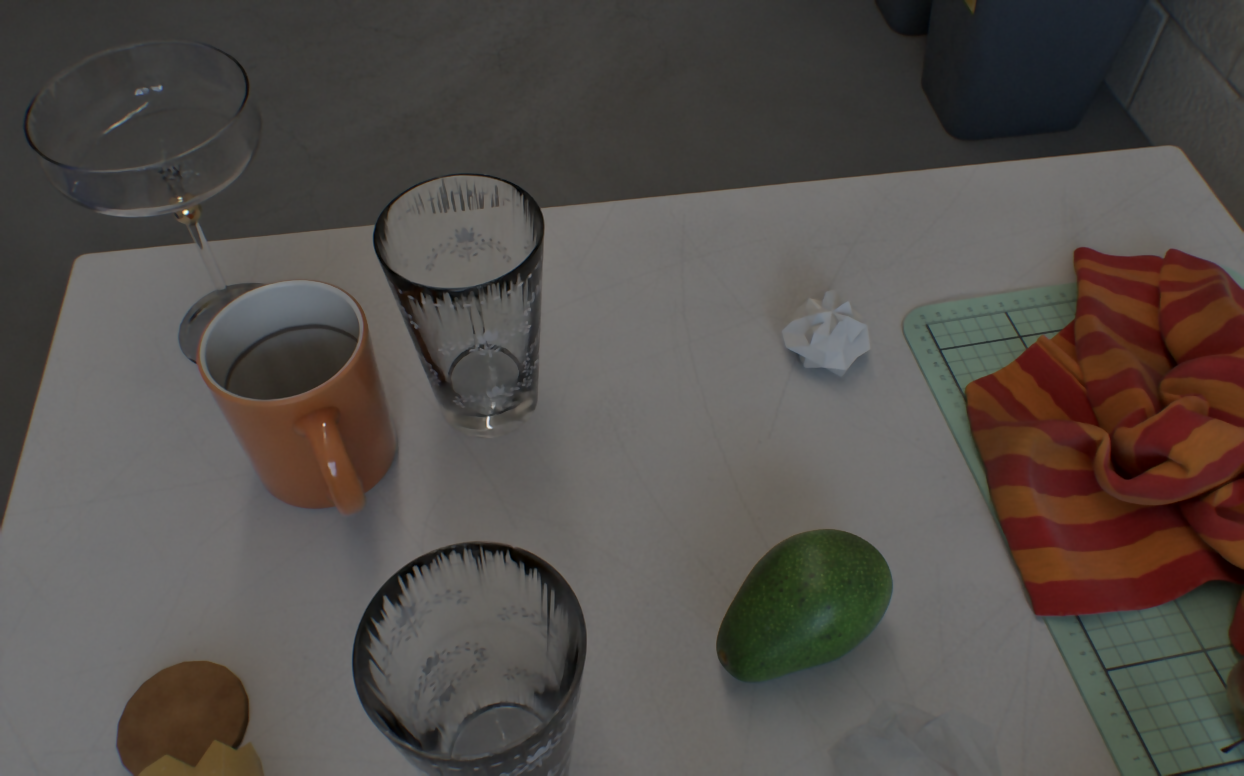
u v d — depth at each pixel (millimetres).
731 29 2103
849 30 2096
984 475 545
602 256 656
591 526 532
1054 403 569
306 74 2020
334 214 1765
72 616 503
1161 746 455
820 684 478
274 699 476
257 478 553
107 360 606
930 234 665
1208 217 673
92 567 520
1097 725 463
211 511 540
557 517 535
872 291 634
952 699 472
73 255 1708
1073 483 539
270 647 492
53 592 511
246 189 1808
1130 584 502
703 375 594
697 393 586
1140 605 496
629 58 2043
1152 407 525
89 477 554
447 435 569
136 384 594
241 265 654
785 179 1809
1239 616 479
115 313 629
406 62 2042
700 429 570
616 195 1788
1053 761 454
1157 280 615
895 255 654
